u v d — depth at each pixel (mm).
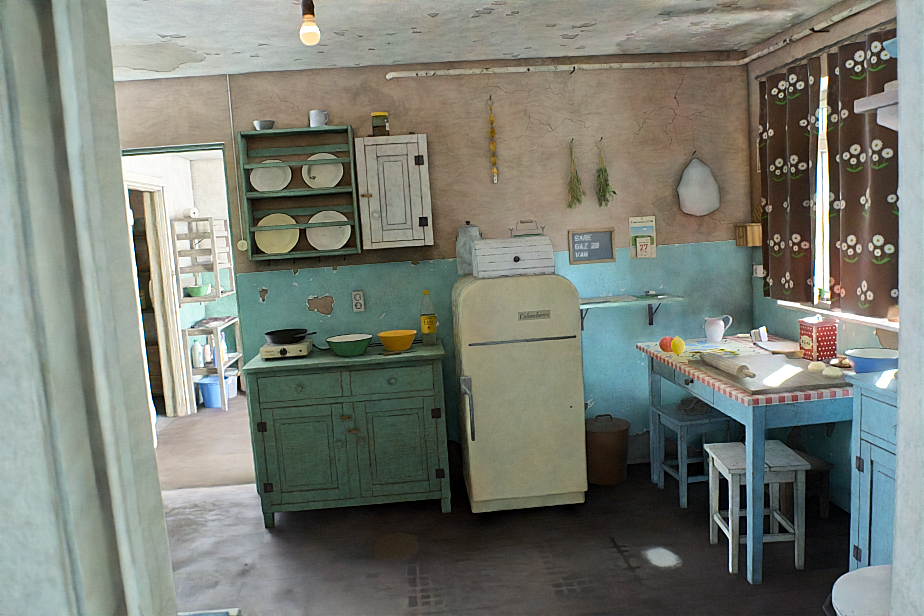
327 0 2605
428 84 3741
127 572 613
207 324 6215
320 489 3489
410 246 3832
